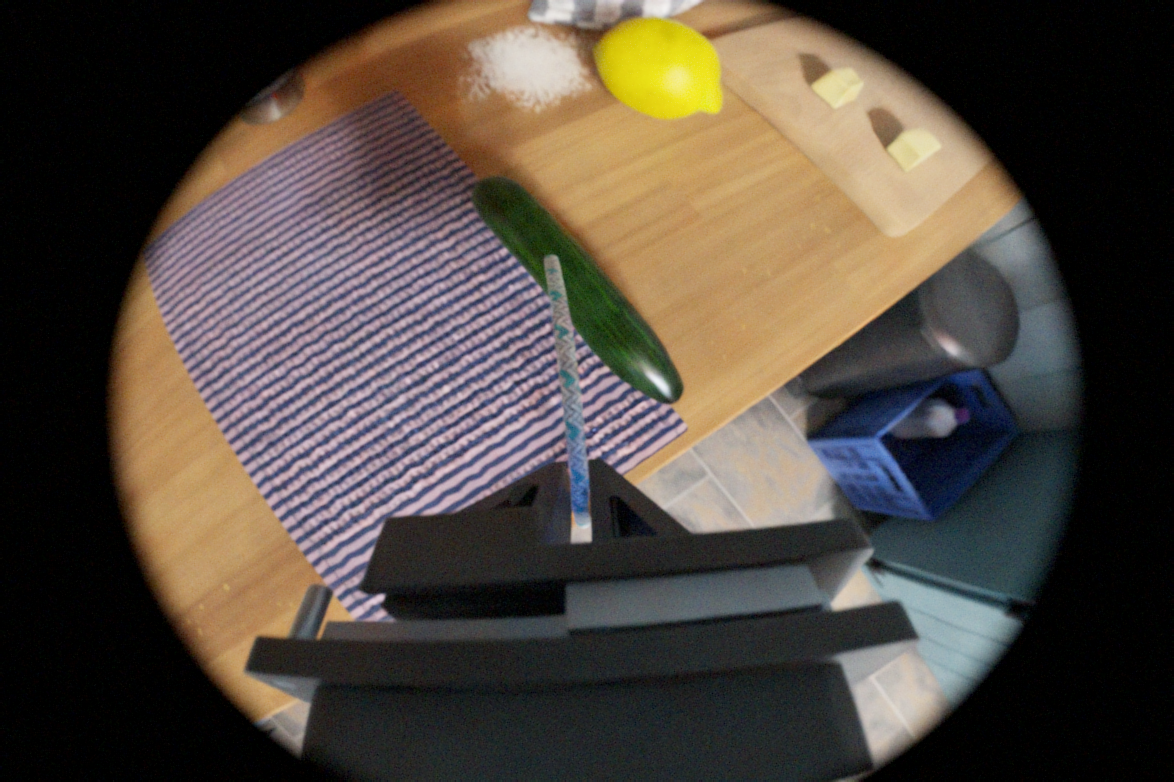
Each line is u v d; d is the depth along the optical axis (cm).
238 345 25.4
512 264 27.8
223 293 25.7
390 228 27.3
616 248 29.0
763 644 5.6
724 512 119.8
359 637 6.7
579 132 29.9
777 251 30.2
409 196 27.7
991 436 106.4
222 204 26.4
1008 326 74.1
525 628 6.8
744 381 28.7
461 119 29.2
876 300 30.5
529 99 29.9
